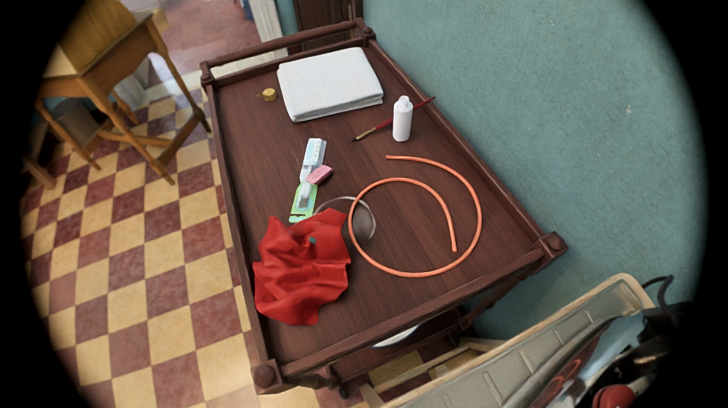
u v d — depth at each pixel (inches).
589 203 16.06
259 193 20.92
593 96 13.53
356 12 35.36
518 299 26.75
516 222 18.63
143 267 50.70
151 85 83.22
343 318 15.99
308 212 19.83
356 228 19.00
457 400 10.37
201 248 52.41
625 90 11.86
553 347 11.11
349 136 23.62
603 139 13.87
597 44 12.24
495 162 23.11
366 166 21.82
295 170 21.94
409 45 28.68
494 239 18.11
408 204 19.82
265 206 20.29
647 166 12.10
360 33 30.50
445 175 21.01
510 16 16.30
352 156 22.43
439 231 18.60
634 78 11.24
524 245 17.78
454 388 10.61
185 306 46.61
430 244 18.15
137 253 52.30
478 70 20.92
